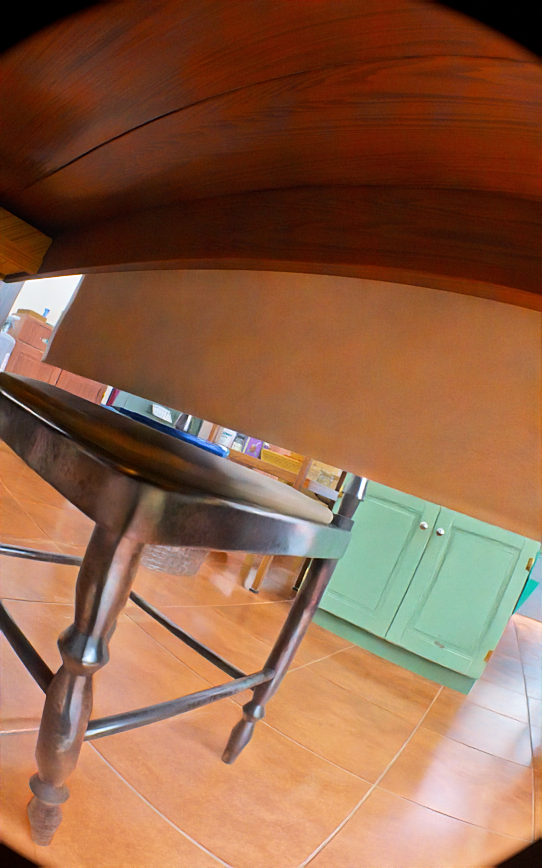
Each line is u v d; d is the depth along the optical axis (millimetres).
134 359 567
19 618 713
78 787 367
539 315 309
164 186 441
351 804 516
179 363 519
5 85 252
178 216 458
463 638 1249
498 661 1803
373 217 311
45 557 615
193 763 529
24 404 359
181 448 339
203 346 502
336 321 416
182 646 961
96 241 562
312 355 419
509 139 196
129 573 257
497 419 311
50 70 236
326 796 530
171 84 256
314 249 333
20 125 336
